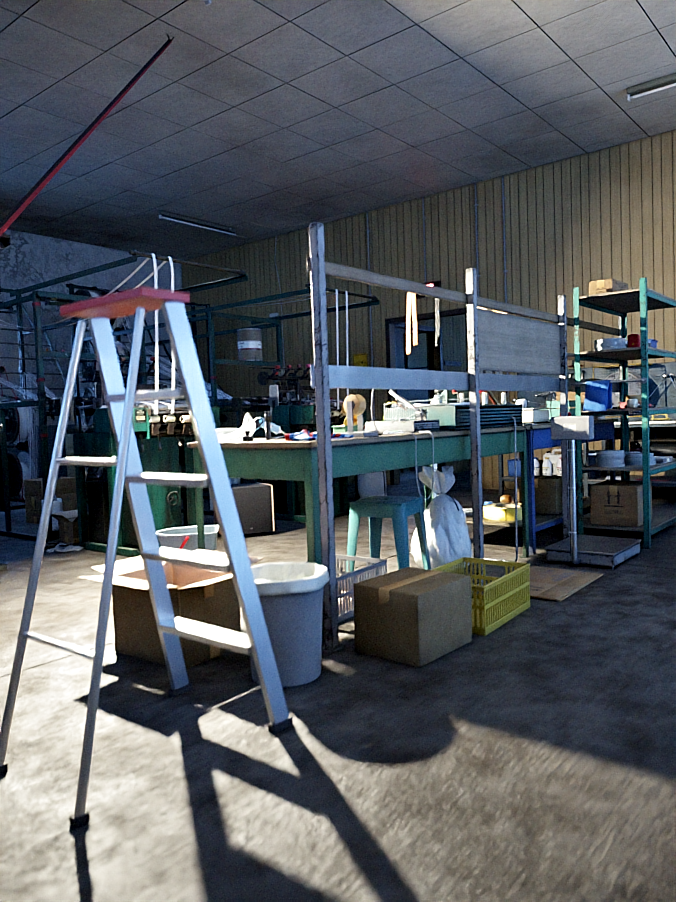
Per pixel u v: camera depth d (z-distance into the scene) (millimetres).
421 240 8465
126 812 1610
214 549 3981
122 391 2071
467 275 3548
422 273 8483
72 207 8343
